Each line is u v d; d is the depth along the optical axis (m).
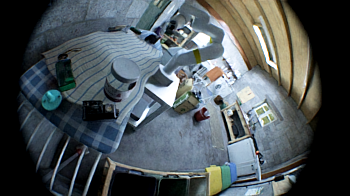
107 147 0.156
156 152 1.039
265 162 1.393
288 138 1.101
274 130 1.641
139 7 0.597
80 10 0.171
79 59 0.197
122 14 0.489
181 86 1.802
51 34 0.116
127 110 0.239
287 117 1.368
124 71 0.157
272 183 0.333
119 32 0.428
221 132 2.575
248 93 3.132
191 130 1.705
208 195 0.462
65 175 0.290
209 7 2.016
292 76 1.037
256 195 0.308
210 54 0.378
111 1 0.286
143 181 0.457
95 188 0.405
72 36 0.235
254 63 3.153
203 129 1.995
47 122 0.249
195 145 1.541
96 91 0.202
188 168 1.157
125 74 0.155
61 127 0.105
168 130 1.364
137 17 0.741
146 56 0.460
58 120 0.104
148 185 0.402
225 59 3.260
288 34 0.530
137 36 0.533
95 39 0.280
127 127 0.995
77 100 0.154
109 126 0.185
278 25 0.655
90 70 0.214
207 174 0.613
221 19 2.239
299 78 0.784
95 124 0.164
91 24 0.303
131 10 0.540
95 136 0.151
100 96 0.204
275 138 1.499
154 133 1.185
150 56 0.485
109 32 0.366
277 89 1.976
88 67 0.212
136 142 0.961
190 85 1.661
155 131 1.213
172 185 0.538
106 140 0.163
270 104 2.107
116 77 0.149
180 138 1.420
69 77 0.146
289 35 0.528
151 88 0.550
